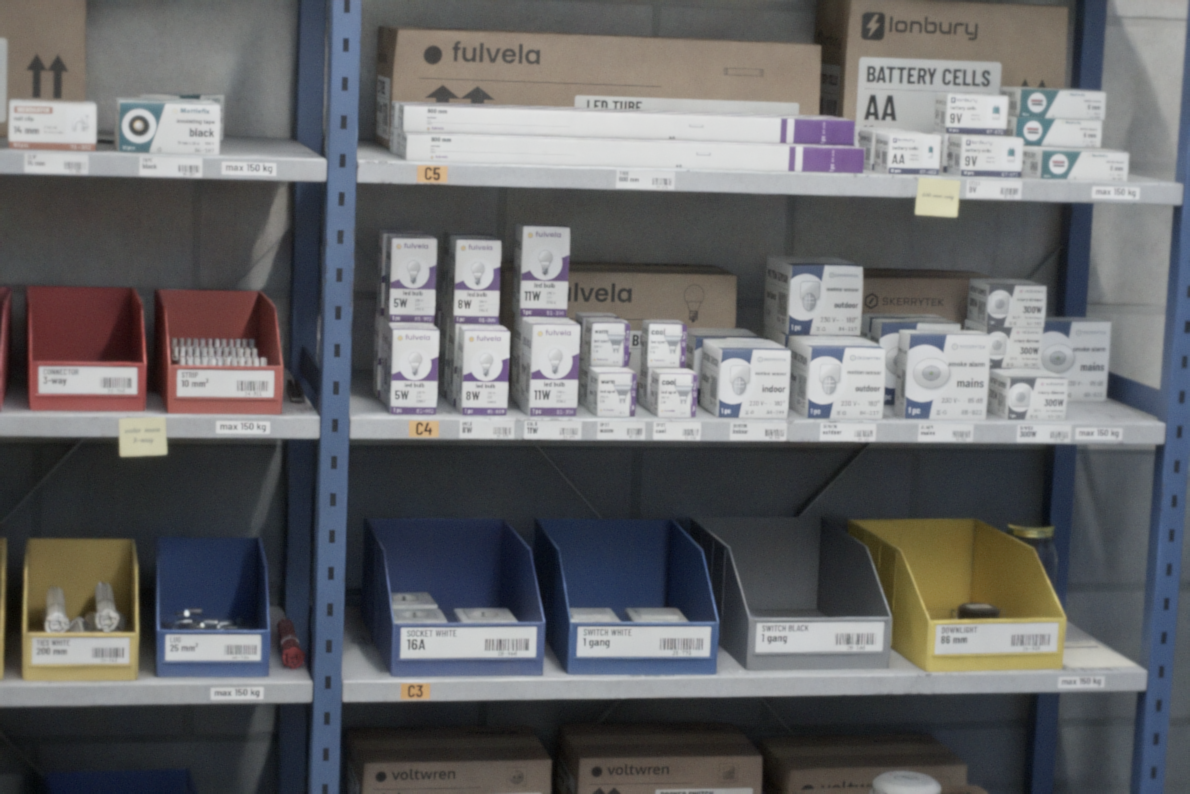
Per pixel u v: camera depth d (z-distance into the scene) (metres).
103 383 3.533
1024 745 4.350
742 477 4.182
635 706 4.202
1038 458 4.279
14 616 3.916
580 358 3.803
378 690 3.645
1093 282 4.252
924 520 4.156
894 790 3.914
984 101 3.786
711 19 4.060
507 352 3.632
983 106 3.787
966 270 4.205
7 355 3.657
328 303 3.549
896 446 4.227
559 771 4.113
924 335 3.752
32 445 3.948
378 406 3.680
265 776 4.097
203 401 3.549
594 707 4.188
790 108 3.875
